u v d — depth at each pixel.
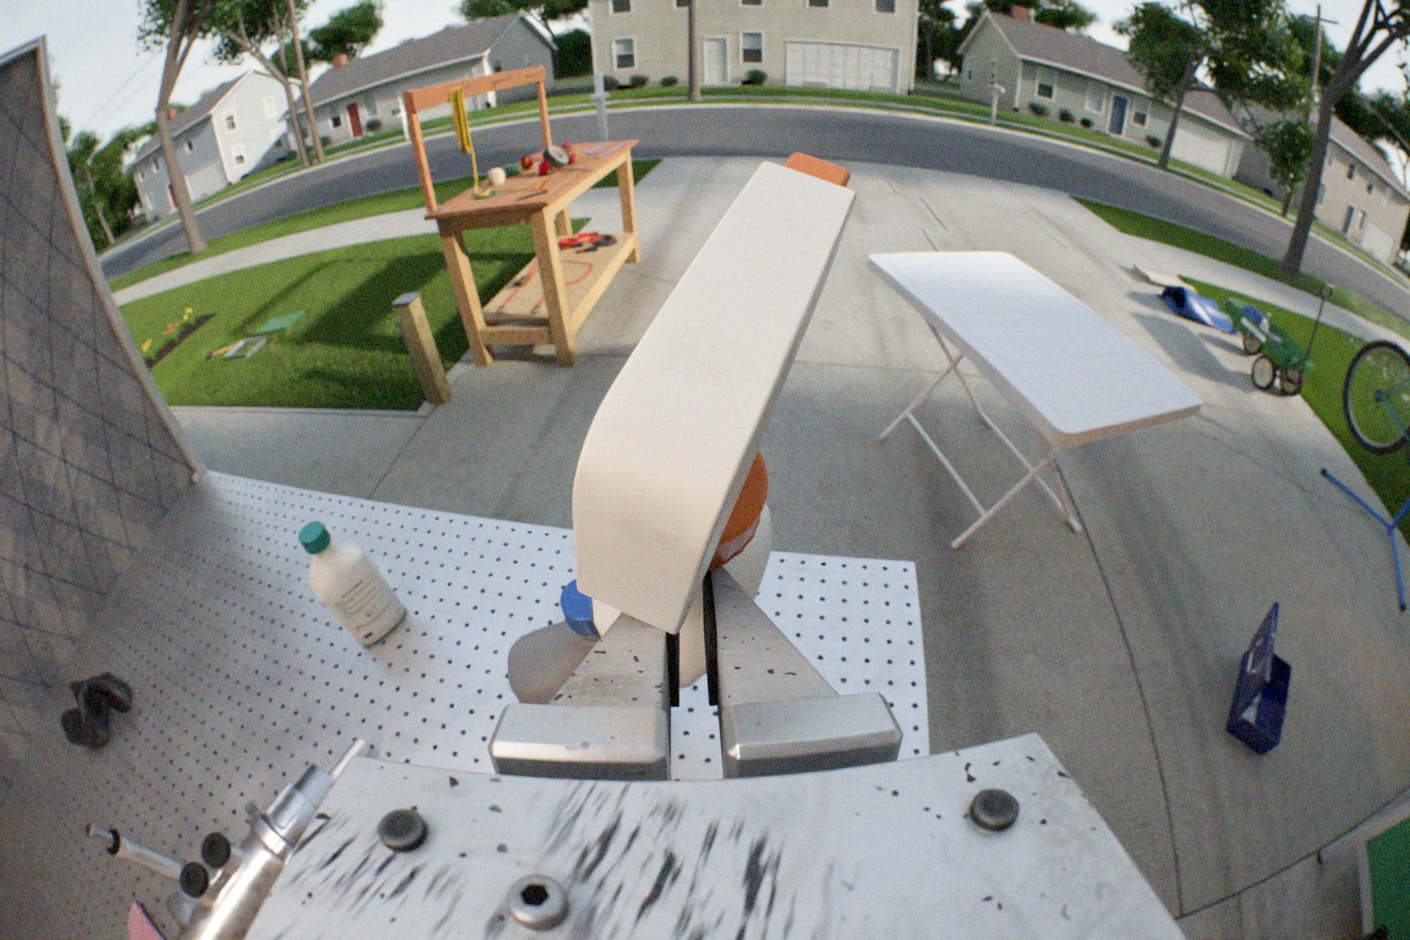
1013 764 0.058
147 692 0.445
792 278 0.095
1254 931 0.567
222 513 0.715
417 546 0.667
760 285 0.093
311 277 4.334
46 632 0.400
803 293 0.093
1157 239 4.942
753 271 0.095
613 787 0.059
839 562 0.637
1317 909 0.484
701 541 0.080
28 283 0.345
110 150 25.585
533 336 2.601
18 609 0.346
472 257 4.118
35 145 0.269
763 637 0.104
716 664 0.112
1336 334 3.463
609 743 0.069
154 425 0.671
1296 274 4.867
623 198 3.412
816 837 0.051
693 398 0.081
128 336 0.575
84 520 0.511
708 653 0.111
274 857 0.293
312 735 0.455
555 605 0.605
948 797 0.054
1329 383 2.604
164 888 0.261
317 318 3.533
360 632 0.529
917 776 0.059
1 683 0.275
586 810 0.055
